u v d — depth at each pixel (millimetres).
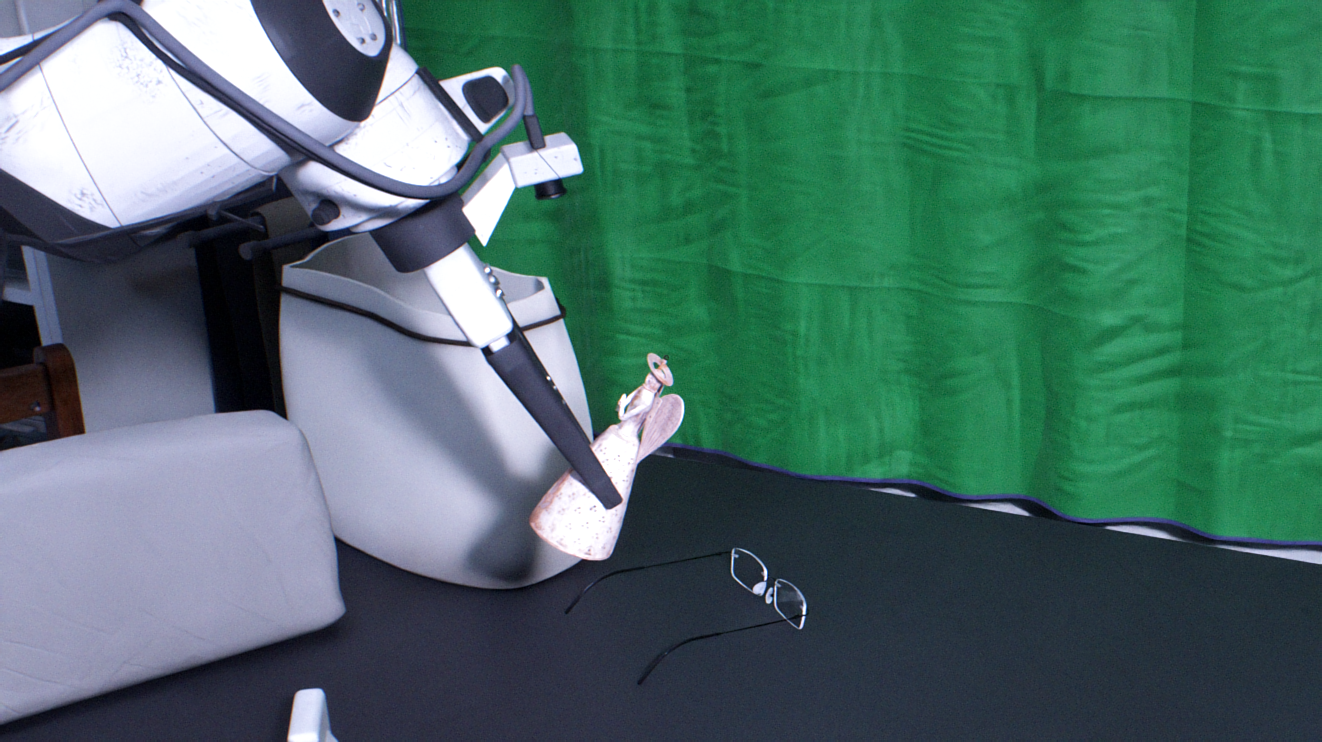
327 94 813
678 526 1597
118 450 1252
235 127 805
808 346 1663
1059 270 1569
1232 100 1472
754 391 1706
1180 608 1483
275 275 2261
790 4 1554
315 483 1346
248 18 788
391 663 1347
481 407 1403
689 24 1605
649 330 1729
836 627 1428
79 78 788
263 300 2254
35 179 791
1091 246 1546
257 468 1309
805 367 1671
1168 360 1588
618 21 1619
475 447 1411
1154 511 1643
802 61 1570
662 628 1416
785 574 1515
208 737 1240
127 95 789
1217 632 1445
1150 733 1293
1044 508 1774
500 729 1265
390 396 1426
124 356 2275
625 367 1740
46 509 1213
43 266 2158
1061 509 1646
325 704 1182
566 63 1649
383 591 1457
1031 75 1525
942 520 1631
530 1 1653
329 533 1365
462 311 948
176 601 1286
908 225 1615
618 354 1736
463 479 1418
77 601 1239
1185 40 1479
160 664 1295
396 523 1467
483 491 1421
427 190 857
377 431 1446
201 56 789
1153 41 1485
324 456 1496
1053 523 1634
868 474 1705
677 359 1735
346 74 820
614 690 1322
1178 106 1502
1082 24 1482
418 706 1290
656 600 1461
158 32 781
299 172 913
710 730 1274
